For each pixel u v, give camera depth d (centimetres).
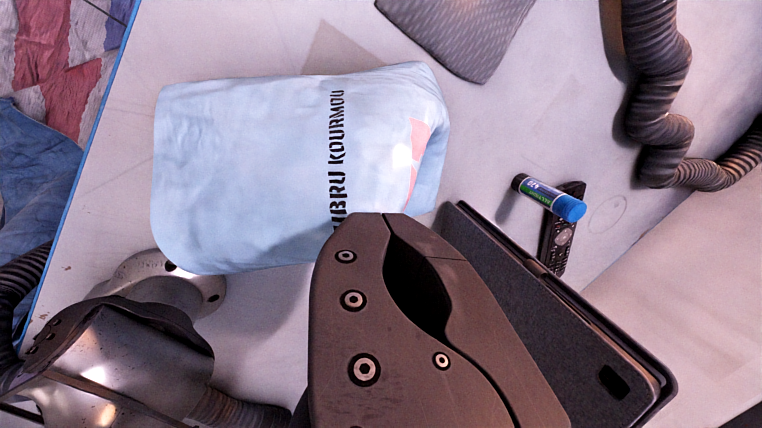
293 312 38.4
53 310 29.0
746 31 35.2
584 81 32.4
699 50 34.7
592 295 58.4
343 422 5.9
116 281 27.4
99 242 26.8
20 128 74.4
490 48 25.9
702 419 41.3
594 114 35.3
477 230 29.6
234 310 35.4
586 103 34.1
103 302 21.3
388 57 25.5
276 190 16.2
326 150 16.7
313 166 16.3
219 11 20.8
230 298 34.3
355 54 24.6
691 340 45.3
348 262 9.7
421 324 11.5
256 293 35.0
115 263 28.2
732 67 37.6
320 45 23.6
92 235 26.3
